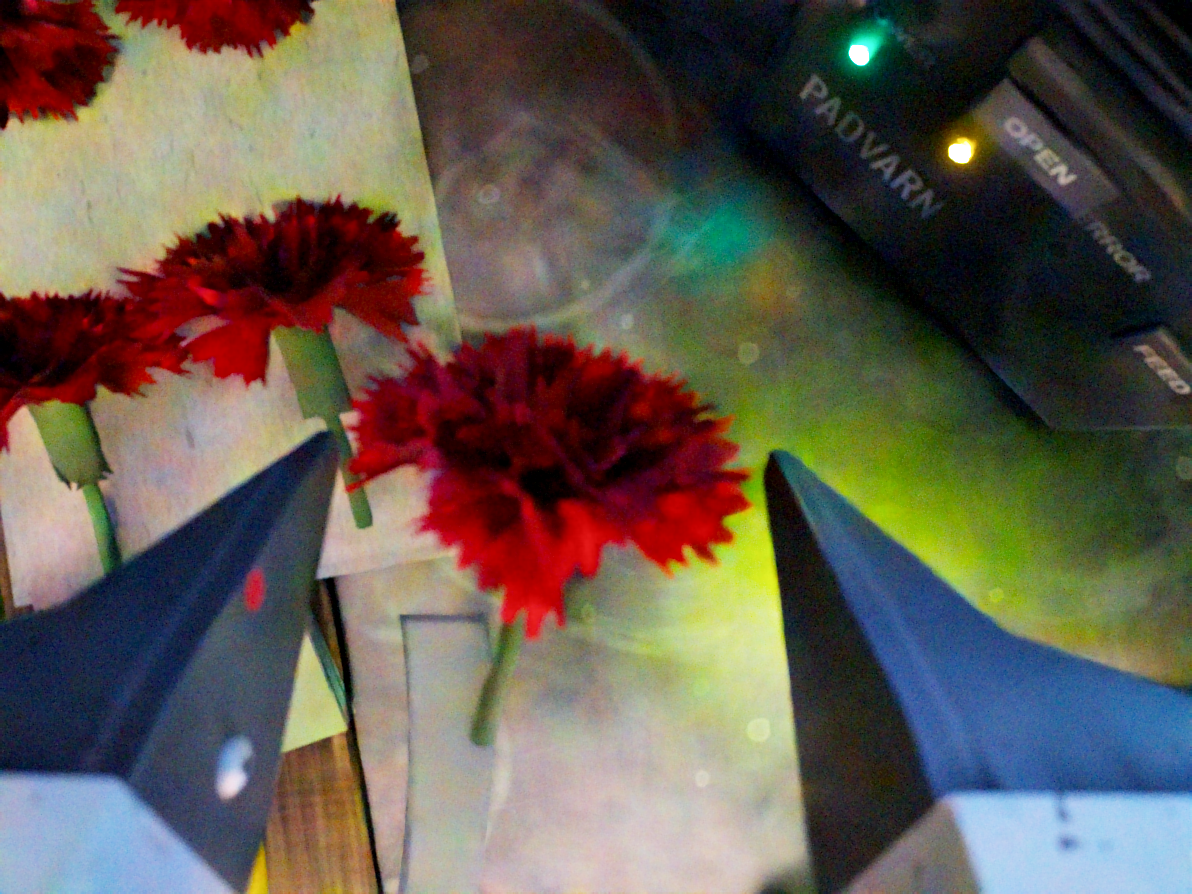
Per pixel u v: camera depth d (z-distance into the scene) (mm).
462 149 215
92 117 204
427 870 217
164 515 205
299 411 206
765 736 221
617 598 219
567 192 216
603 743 219
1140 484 223
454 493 100
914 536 221
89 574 204
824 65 163
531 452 100
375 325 169
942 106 147
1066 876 57
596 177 216
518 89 215
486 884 219
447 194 215
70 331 169
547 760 219
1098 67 113
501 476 110
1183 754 67
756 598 220
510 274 216
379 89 205
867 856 75
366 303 173
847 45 153
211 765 74
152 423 205
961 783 64
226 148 205
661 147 217
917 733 67
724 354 218
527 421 100
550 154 216
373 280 186
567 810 219
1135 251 138
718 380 218
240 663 81
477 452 101
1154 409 171
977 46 129
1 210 204
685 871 221
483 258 216
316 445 108
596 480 99
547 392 110
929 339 220
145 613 75
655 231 217
